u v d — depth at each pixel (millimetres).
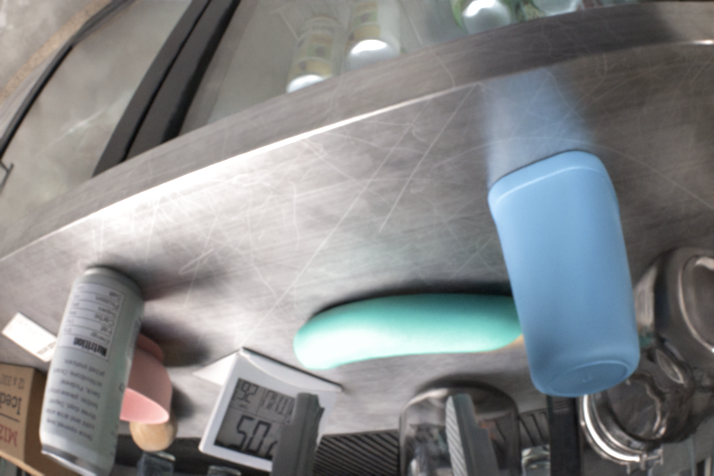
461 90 211
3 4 955
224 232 297
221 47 496
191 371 475
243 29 565
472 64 215
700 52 172
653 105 204
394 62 240
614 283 199
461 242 295
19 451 469
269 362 431
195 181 263
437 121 226
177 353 443
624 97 204
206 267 328
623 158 234
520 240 230
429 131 231
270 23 629
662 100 201
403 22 984
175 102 419
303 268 323
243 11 552
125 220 292
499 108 217
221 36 499
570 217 218
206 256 318
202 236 301
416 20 978
